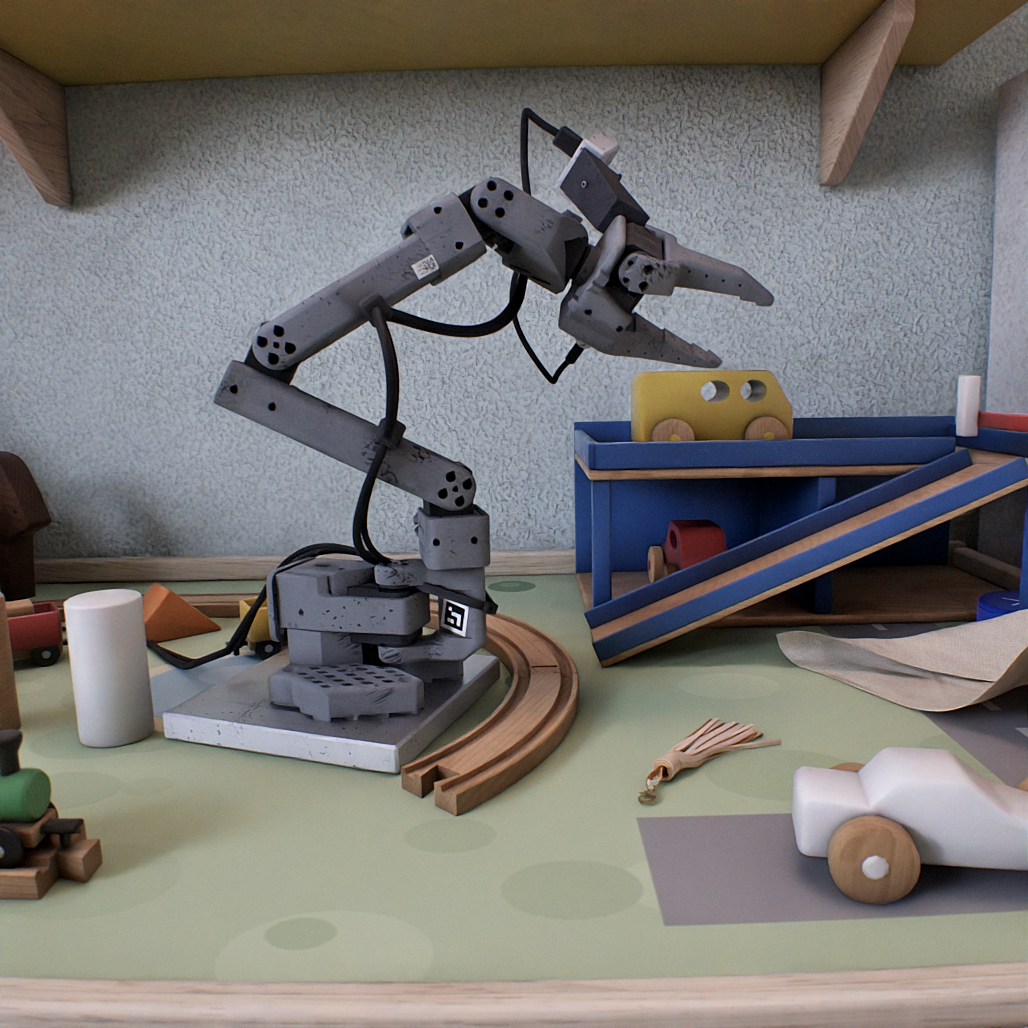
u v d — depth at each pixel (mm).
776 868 337
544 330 845
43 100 769
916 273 835
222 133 817
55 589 827
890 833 305
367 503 450
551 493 870
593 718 492
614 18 691
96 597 467
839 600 701
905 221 827
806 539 634
